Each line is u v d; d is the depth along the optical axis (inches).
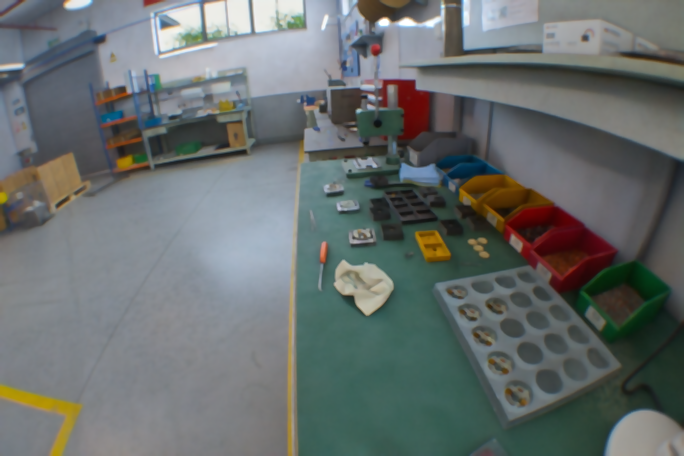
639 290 15.75
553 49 14.41
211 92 192.87
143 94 183.31
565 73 15.94
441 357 15.41
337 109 81.37
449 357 15.33
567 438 9.66
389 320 18.35
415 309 19.03
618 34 10.35
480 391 13.11
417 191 37.01
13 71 140.58
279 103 204.67
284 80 197.01
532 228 25.93
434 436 11.37
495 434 10.88
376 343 16.77
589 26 10.96
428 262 23.59
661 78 7.50
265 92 199.28
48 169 127.80
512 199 29.66
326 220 31.20
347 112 82.11
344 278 21.87
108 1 141.46
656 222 15.53
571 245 21.86
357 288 21.28
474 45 36.02
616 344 13.50
